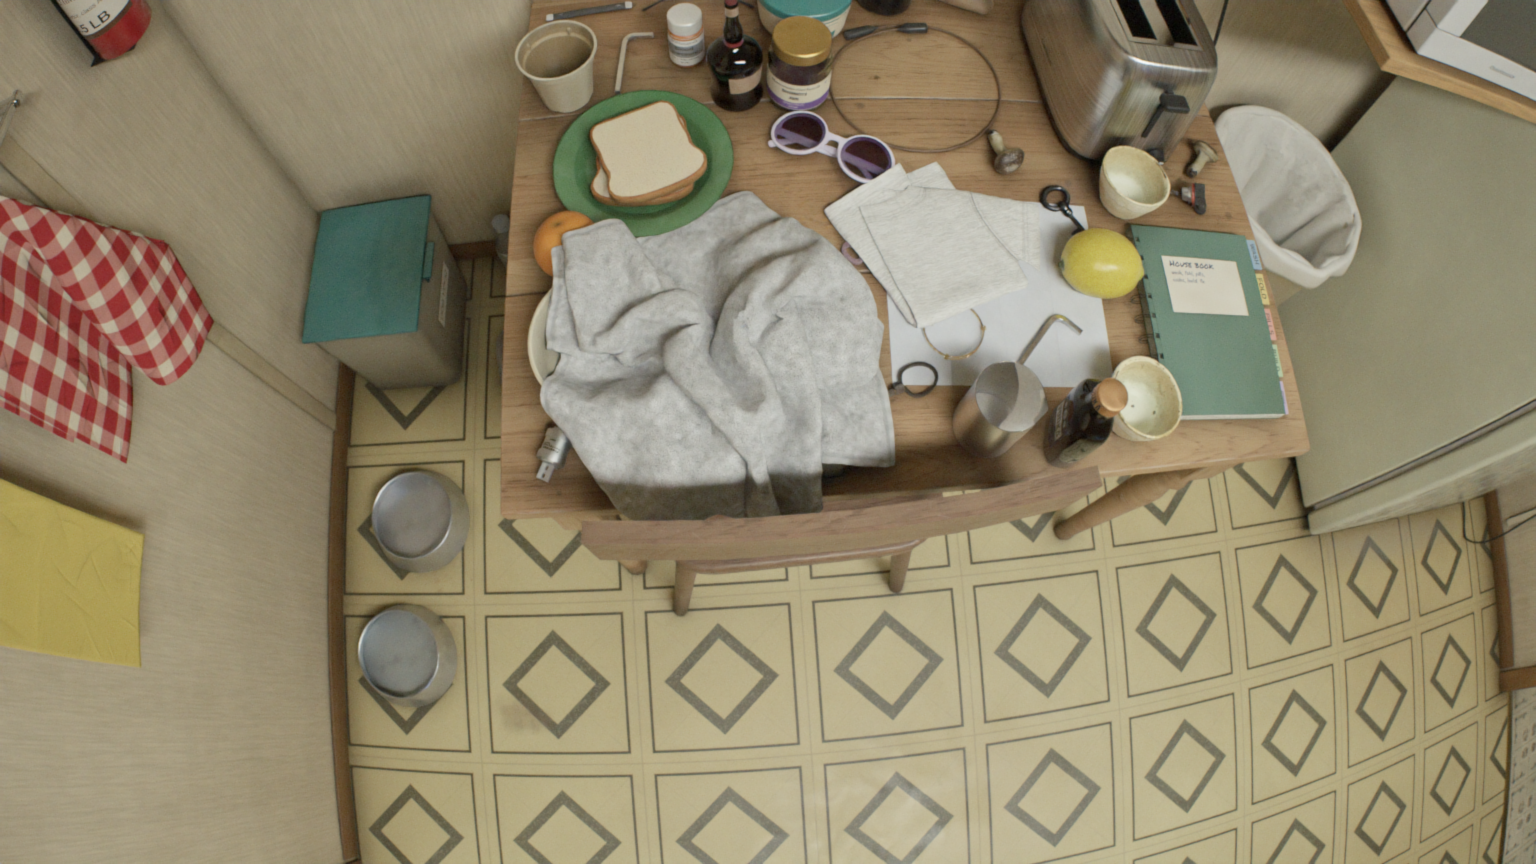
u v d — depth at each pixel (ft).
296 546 4.442
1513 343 2.782
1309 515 4.901
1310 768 4.515
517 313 2.854
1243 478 5.167
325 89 3.771
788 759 4.694
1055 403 2.749
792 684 4.830
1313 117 4.224
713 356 2.684
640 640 4.911
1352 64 3.644
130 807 2.434
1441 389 3.445
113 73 2.586
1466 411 3.223
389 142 4.310
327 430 5.008
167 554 3.112
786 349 2.525
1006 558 5.039
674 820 4.583
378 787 4.603
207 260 3.572
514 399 2.762
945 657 4.865
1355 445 4.345
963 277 2.852
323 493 4.882
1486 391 3.038
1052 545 5.058
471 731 4.732
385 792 4.595
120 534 2.523
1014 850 4.483
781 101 3.028
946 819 4.562
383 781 4.617
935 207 2.943
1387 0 1.925
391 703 4.772
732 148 2.981
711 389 2.429
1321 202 4.132
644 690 4.822
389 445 5.272
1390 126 3.570
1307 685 4.704
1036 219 2.953
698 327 2.532
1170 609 4.914
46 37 2.064
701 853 4.520
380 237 4.584
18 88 1.963
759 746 4.720
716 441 2.502
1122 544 5.051
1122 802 4.544
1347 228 3.912
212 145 3.537
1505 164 2.626
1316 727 4.605
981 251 2.893
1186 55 2.479
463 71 3.844
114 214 2.745
